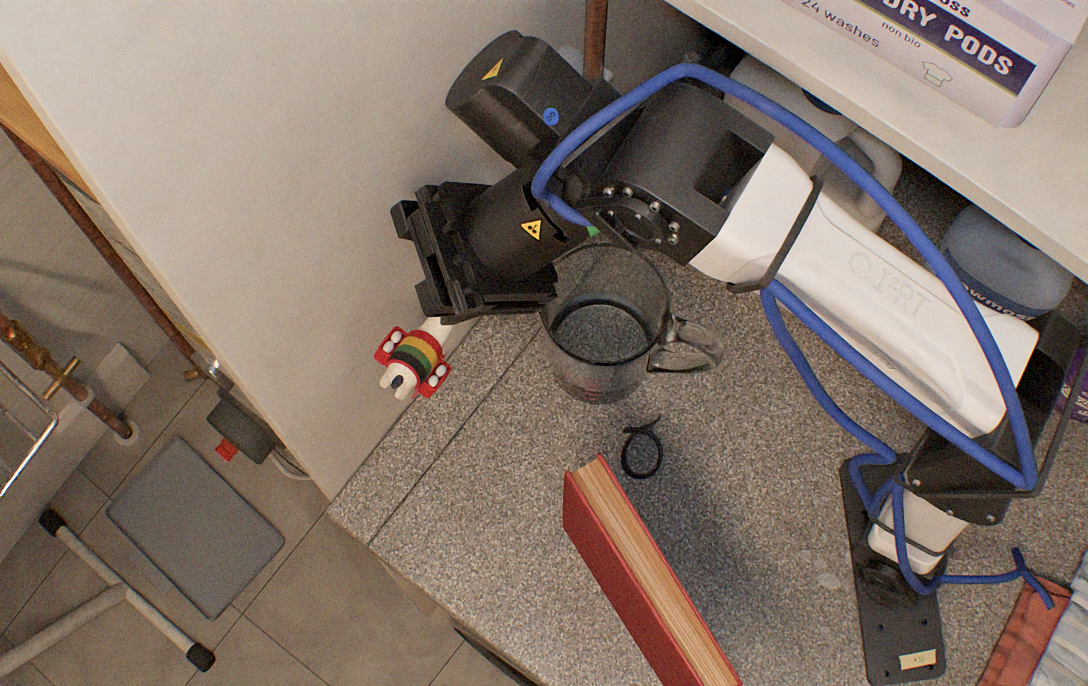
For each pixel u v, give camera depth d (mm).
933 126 776
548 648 1062
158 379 2085
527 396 1136
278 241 707
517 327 1158
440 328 876
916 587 919
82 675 1918
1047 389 683
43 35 427
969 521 738
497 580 1082
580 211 680
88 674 1919
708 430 1124
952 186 783
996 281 989
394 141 761
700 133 644
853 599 1073
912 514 853
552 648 1062
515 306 802
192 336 1400
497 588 1079
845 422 755
